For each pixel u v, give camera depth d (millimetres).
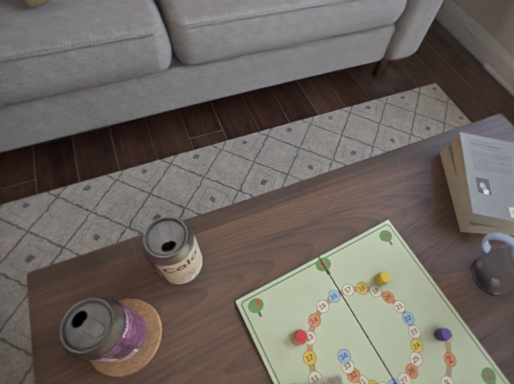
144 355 430
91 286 473
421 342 472
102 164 1075
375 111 1308
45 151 1080
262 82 1102
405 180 622
